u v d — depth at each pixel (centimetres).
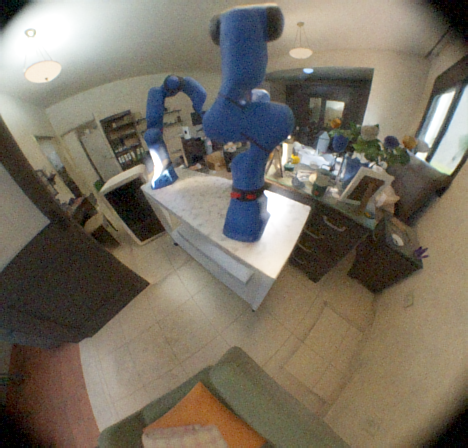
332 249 70.3
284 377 52.6
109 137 205.5
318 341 65.3
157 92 45.7
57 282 42.2
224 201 60.3
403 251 47.9
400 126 101.1
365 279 80.8
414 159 63.0
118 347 66.3
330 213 60.9
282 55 165.0
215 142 400.3
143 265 129.5
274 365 60.0
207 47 134.1
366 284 80.7
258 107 23.2
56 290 41.6
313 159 146.9
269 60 193.6
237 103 23.0
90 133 250.3
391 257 55.9
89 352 55.7
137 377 51.6
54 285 40.4
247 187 38.9
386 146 27.8
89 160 293.6
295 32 82.1
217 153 301.6
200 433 13.1
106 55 67.7
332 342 61.7
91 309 65.9
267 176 83.8
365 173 38.2
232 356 37.7
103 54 62.7
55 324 38.3
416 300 31.3
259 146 28.8
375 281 72.2
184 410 21.1
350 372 39.8
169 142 270.8
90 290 63.8
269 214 49.7
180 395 29.4
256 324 83.4
